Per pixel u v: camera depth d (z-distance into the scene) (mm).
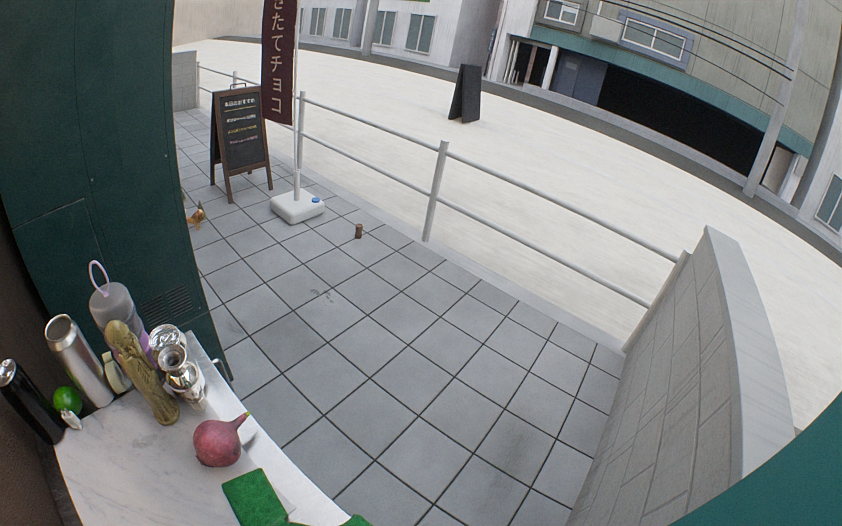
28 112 342
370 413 1387
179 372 345
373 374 1573
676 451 679
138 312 802
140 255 764
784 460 129
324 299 1931
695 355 933
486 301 2201
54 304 523
